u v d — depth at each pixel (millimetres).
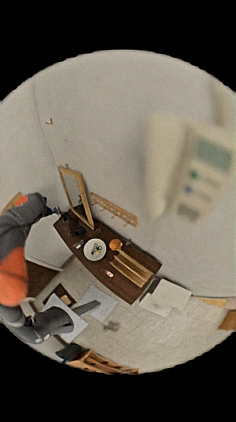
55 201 838
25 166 463
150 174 154
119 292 480
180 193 177
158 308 717
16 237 168
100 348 403
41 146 489
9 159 319
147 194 193
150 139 111
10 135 220
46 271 1023
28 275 757
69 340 187
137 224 461
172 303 588
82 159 377
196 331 379
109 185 388
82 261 620
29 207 283
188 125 89
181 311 747
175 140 96
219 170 95
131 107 127
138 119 144
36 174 574
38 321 149
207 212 156
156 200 188
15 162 376
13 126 193
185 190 160
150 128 99
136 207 373
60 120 256
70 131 282
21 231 203
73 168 498
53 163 652
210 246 233
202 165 112
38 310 715
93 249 667
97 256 631
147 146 123
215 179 109
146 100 101
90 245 680
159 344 403
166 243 406
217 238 198
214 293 402
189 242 297
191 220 198
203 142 86
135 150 209
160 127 90
